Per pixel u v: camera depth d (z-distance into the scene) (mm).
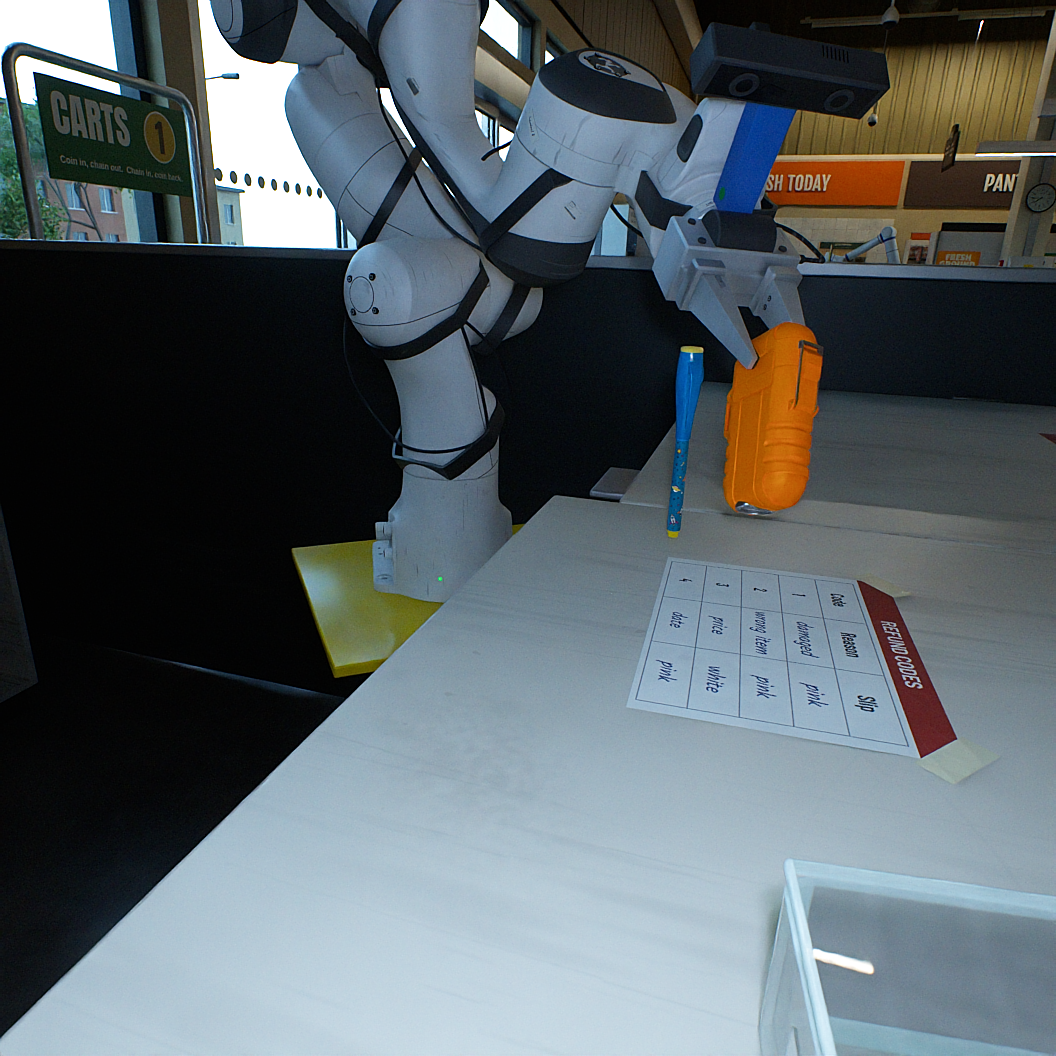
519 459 1643
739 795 301
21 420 2048
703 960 228
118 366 1892
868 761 325
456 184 676
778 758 325
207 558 2000
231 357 1784
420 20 639
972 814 294
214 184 2895
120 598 2144
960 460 882
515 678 381
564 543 571
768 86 466
